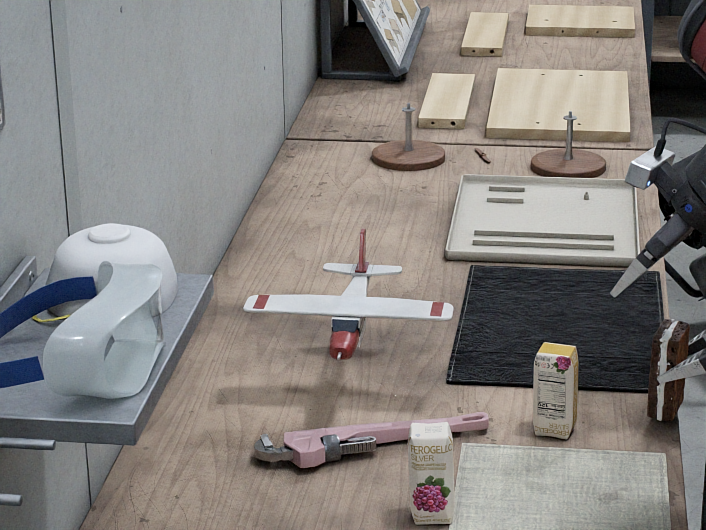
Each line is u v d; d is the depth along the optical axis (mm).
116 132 1855
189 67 2191
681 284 4238
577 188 2673
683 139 5642
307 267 2401
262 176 2732
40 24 1580
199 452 1914
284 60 2885
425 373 2089
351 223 2555
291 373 2094
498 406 2007
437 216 2577
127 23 1883
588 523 1763
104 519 1784
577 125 2914
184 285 1538
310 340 2180
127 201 1912
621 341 2157
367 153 2849
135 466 1886
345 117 3030
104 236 1479
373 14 3199
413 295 2307
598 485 1834
